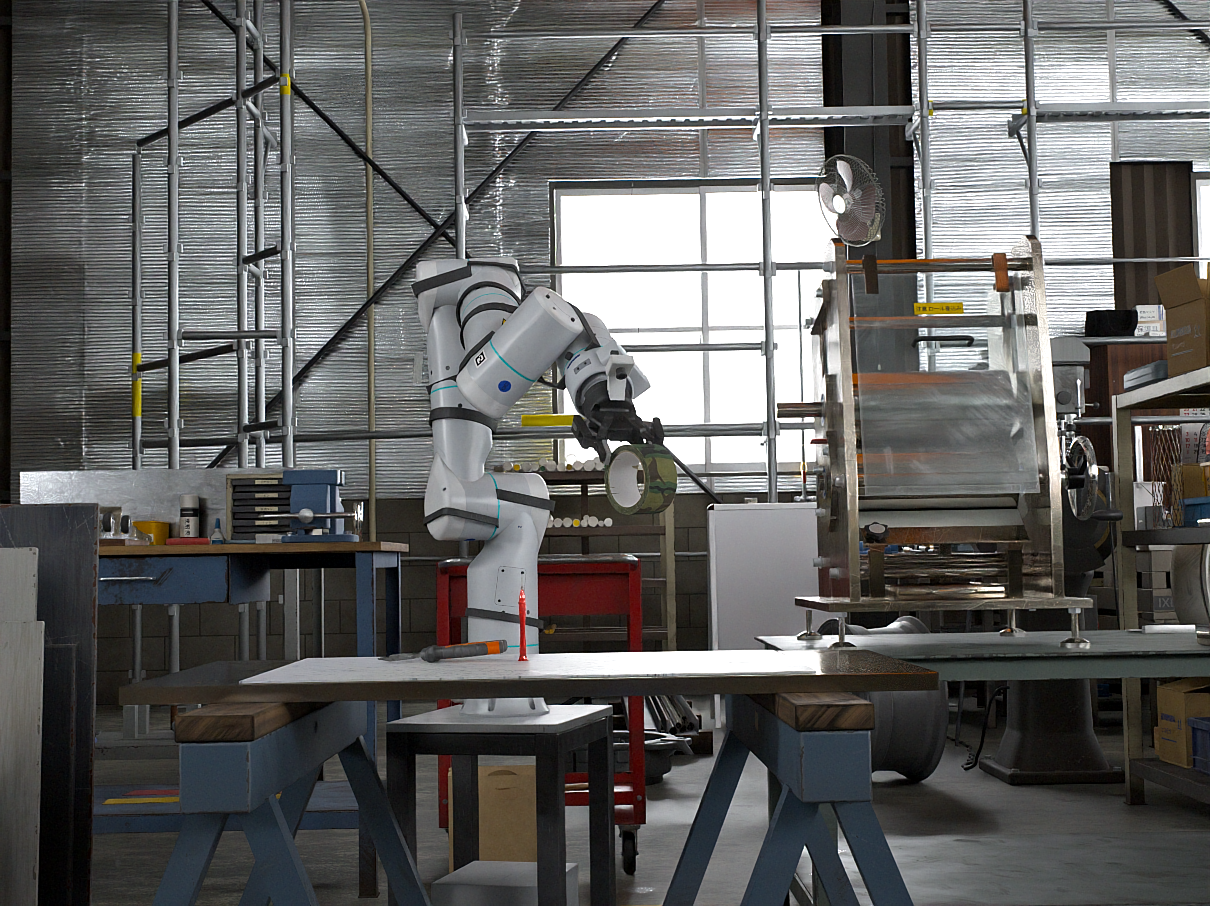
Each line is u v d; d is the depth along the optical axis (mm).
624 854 4375
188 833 2092
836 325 3282
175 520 6419
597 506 10364
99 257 10433
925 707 5919
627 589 4419
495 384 2739
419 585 10326
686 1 10558
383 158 10484
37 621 2882
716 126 9683
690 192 10579
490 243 10457
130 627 10298
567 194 10572
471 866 3121
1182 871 3300
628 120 9680
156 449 10364
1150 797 5629
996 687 9724
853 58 10163
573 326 2713
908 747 5951
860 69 10160
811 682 2201
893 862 2097
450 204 10470
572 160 10492
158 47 10515
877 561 3265
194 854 2090
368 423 10361
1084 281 10471
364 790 2812
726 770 2819
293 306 10424
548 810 2849
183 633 10298
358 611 4202
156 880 4441
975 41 10557
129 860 4754
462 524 3001
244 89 8950
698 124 9682
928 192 9340
